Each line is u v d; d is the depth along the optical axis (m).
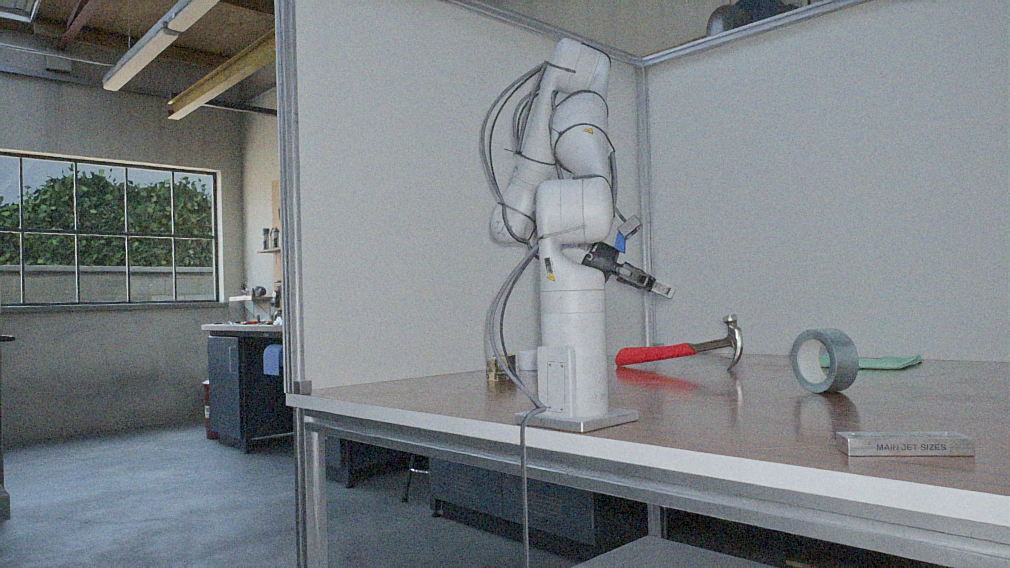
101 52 6.303
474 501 3.148
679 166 2.308
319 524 1.479
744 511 0.778
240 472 4.477
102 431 6.210
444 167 1.810
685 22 3.307
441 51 1.816
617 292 2.286
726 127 2.190
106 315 6.265
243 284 6.813
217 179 7.028
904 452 0.755
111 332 6.287
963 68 1.742
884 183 1.872
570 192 0.994
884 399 1.158
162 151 6.613
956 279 1.758
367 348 1.637
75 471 4.646
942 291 1.780
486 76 1.921
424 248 1.759
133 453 5.189
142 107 6.511
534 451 1.001
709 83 2.229
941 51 1.776
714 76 2.217
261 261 6.769
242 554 2.969
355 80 1.637
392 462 4.635
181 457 4.995
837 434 0.799
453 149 1.833
